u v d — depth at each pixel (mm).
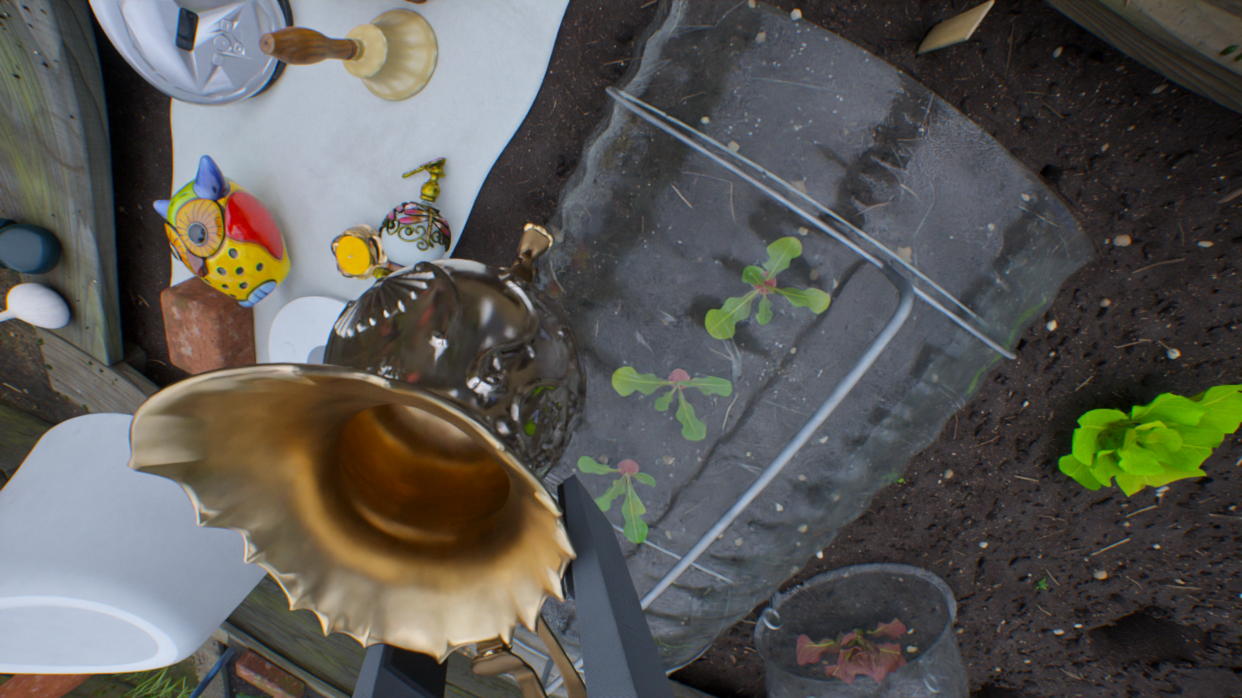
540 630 116
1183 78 263
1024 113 325
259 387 55
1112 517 466
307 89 422
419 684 91
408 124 424
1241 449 402
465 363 101
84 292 515
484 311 110
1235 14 239
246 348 557
